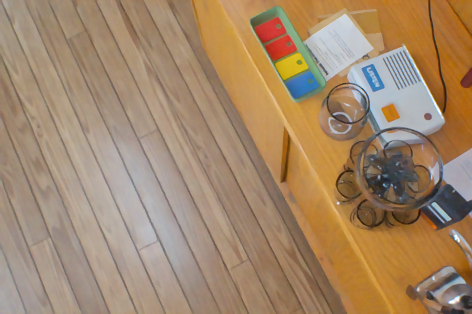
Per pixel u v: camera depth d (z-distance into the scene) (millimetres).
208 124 1703
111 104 1726
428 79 909
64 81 1749
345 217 849
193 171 1663
